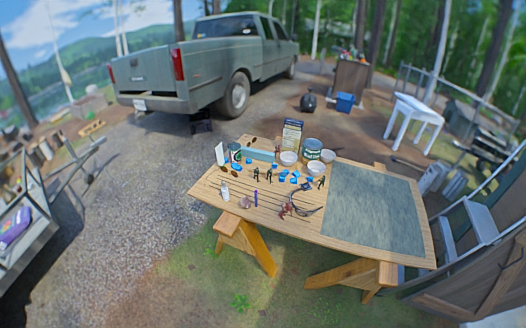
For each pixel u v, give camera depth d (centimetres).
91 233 115.7
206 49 173.2
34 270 64.3
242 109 301.0
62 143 235.1
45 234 66.0
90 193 152.8
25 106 291.0
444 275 89.8
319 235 65.4
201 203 157.7
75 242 103.6
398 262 53.0
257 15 271.1
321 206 72.6
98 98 354.0
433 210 146.6
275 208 75.8
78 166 131.6
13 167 169.8
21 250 45.4
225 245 127.1
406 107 204.0
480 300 38.4
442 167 150.6
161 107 191.4
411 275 98.5
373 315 81.5
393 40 1133.2
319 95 420.2
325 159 96.8
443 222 73.3
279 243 130.1
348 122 303.2
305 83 512.5
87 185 161.8
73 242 102.9
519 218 41.3
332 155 102.2
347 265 76.5
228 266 114.2
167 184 173.9
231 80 244.0
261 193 82.3
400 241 60.1
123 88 212.9
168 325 75.8
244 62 255.0
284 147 106.0
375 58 476.7
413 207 73.7
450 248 59.7
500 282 28.0
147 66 169.0
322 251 124.1
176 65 155.5
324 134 262.7
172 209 149.8
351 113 339.8
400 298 86.5
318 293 99.1
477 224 48.4
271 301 95.8
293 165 98.5
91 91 590.8
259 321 85.2
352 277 67.6
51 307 50.8
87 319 59.1
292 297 97.8
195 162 203.6
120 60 179.9
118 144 234.8
